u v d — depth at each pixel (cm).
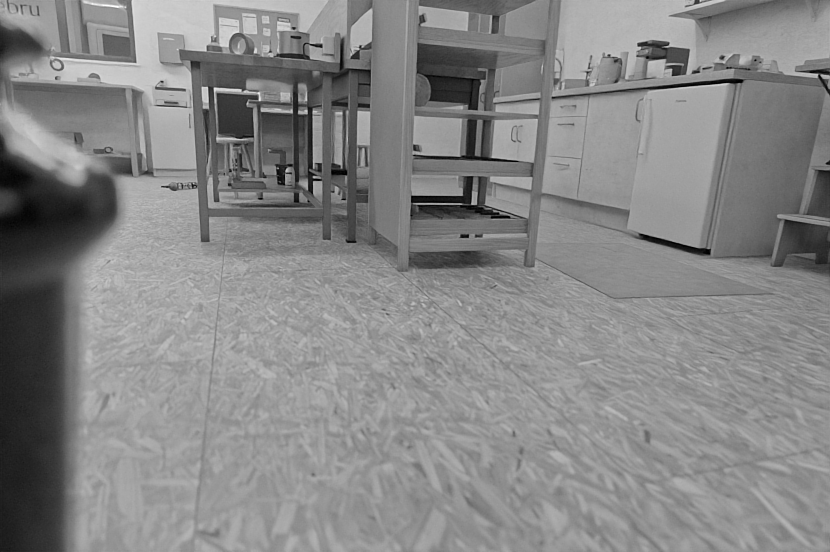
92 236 23.8
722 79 255.0
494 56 219.7
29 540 26.1
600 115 346.1
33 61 24.2
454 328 153.0
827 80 266.6
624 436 100.1
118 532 71.0
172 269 202.3
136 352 127.3
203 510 75.8
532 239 228.9
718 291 205.1
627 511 79.5
